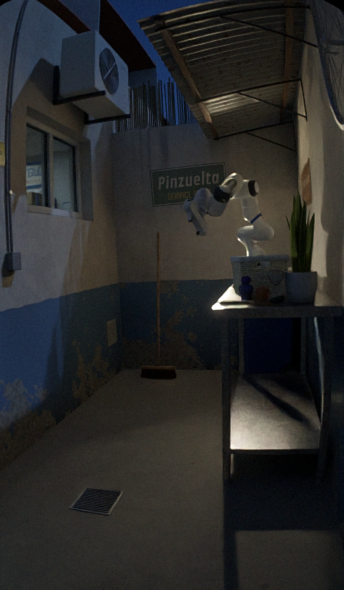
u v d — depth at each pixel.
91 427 2.546
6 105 2.017
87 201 3.265
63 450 2.217
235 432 1.944
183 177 3.552
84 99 2.580
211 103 2.615
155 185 3.619
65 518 1.553
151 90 3.557
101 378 3.367
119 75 2.820
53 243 2.626
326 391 1.647
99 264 3.386
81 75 2.387
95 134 3.285
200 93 2.404
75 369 2.903
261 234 2.531
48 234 2.561
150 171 3.612
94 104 2.700
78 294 2.988
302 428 1.914
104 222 3.501
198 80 2.189
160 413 2.751
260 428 1.966
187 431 2.437
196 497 1.709
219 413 2.693
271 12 1.466
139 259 3.746
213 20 1.528
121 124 3.663
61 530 1.463
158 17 1.399
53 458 2.115
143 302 3.790
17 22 1.941
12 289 2.166
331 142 1.598
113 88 2.700
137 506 1.655
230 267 3.565
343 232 1.536
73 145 3.129
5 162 2.065
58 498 1.712
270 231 2.516
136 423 2.595
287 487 1.717
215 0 1.325
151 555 1.313
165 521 1.536
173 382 3.426
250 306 1.696
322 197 2.025
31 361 2.335
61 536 1.420
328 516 1.437
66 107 2.743
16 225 2.201
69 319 2.838
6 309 2.107
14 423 2.118
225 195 2.042
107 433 2.450
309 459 1.953
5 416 2.042
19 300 2.233
